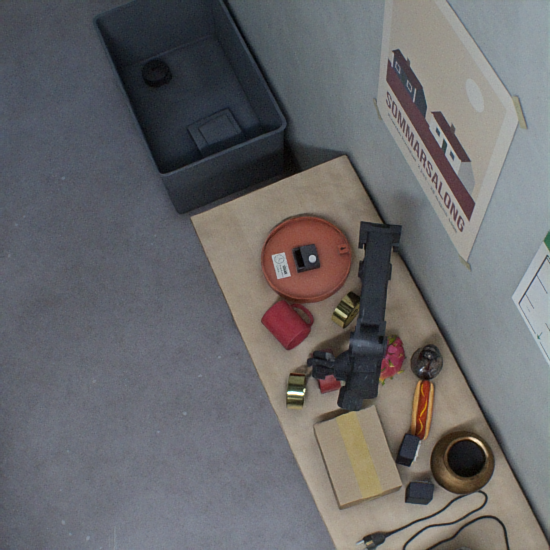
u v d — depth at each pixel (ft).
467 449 6.517
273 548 8.900
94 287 10.118
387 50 5.435
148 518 9.090
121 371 9.718
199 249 10.216
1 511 9.195
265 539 8.940
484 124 4.445
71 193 10.604
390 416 6.709
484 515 6.378
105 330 9.911
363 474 6.264
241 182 10.272
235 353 9.718
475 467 6.476
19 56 11.459
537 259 4.490
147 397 9.588
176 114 10.922
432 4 4.417
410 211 6.508
